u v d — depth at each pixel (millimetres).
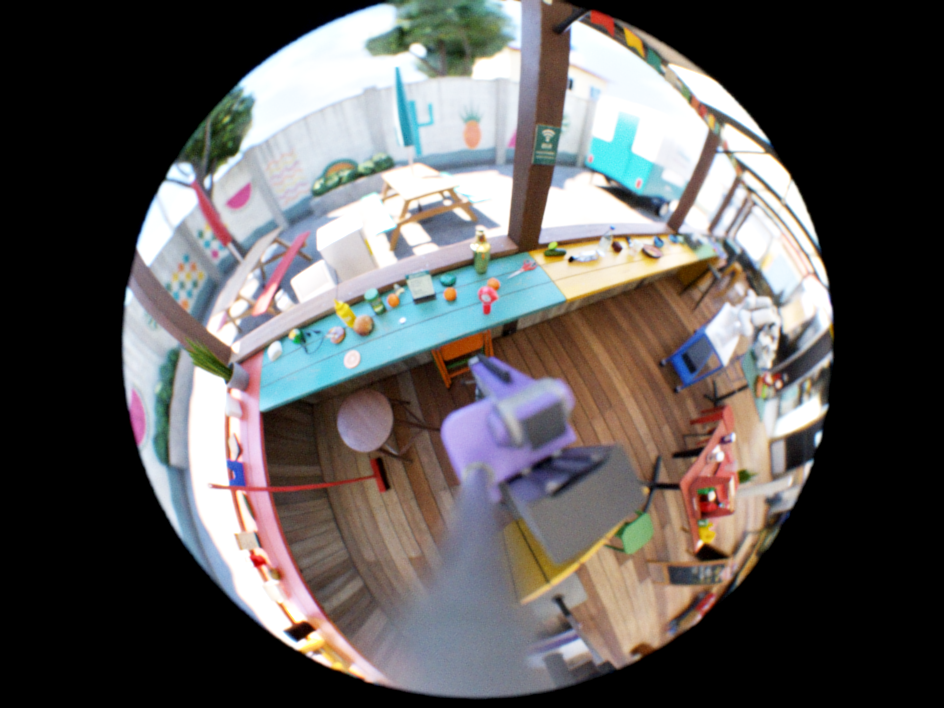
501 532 111
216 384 1587
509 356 1836
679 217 1253
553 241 1086
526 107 447
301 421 1349
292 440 1138
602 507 256
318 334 855
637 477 273
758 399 731
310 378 746
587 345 1880
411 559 1009
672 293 2291
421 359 1717
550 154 611
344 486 1271
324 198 3287
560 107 413
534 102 401
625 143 2498
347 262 1690
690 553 583
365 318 825
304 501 927
